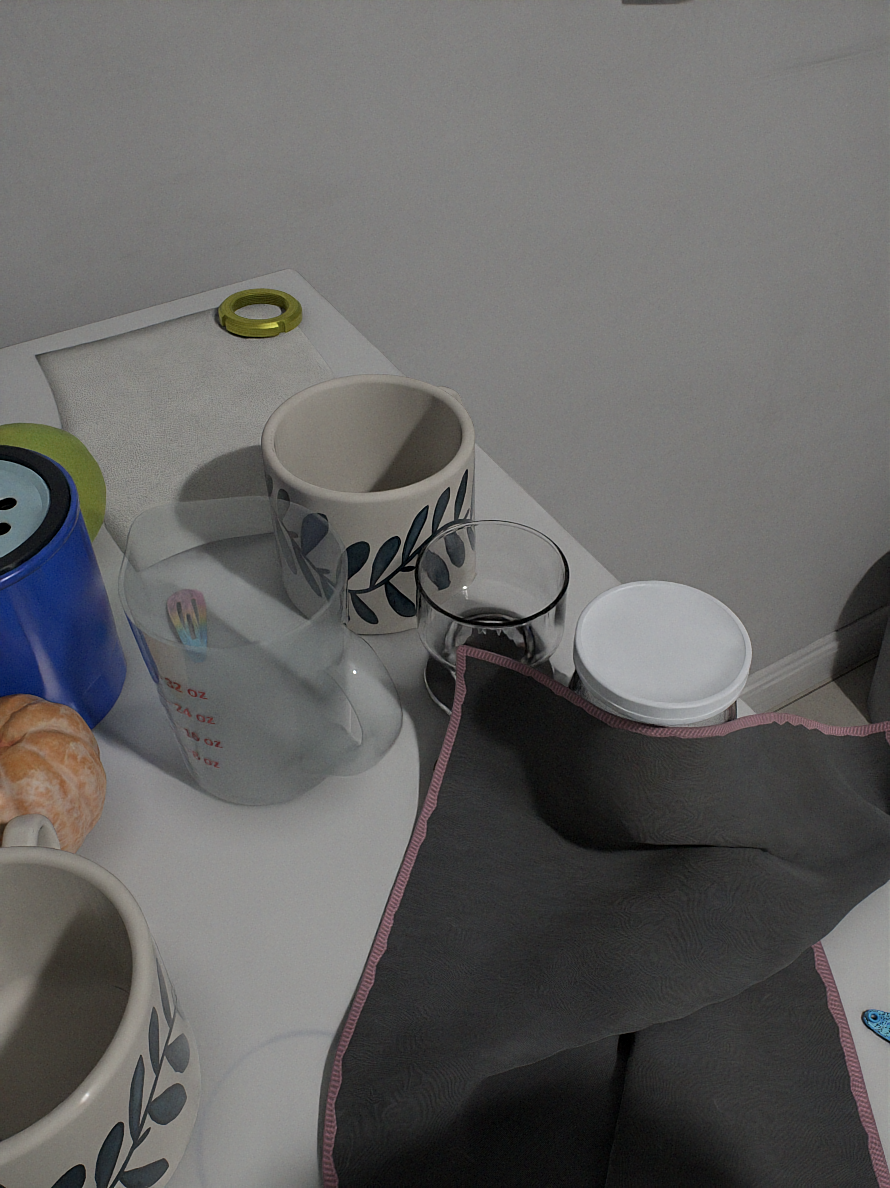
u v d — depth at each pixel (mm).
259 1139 345
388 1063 348
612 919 385
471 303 925
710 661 376
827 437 1356
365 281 855
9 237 693
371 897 407
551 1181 328
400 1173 332
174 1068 321
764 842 393
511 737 427
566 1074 350
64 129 671
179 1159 338
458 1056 337
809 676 1738
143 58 670
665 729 373
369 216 822
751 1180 328
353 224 819
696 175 972
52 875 330
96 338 693
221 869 416
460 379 971
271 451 469
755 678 1655
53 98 657
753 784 403
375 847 422
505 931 394
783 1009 373
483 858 417
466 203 861
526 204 892
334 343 687
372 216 823
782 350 1197
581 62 838
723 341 1134
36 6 623
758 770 409
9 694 423
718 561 1399
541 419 1060
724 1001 374
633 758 381
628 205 951
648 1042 351
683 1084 341
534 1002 360
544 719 409
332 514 454
